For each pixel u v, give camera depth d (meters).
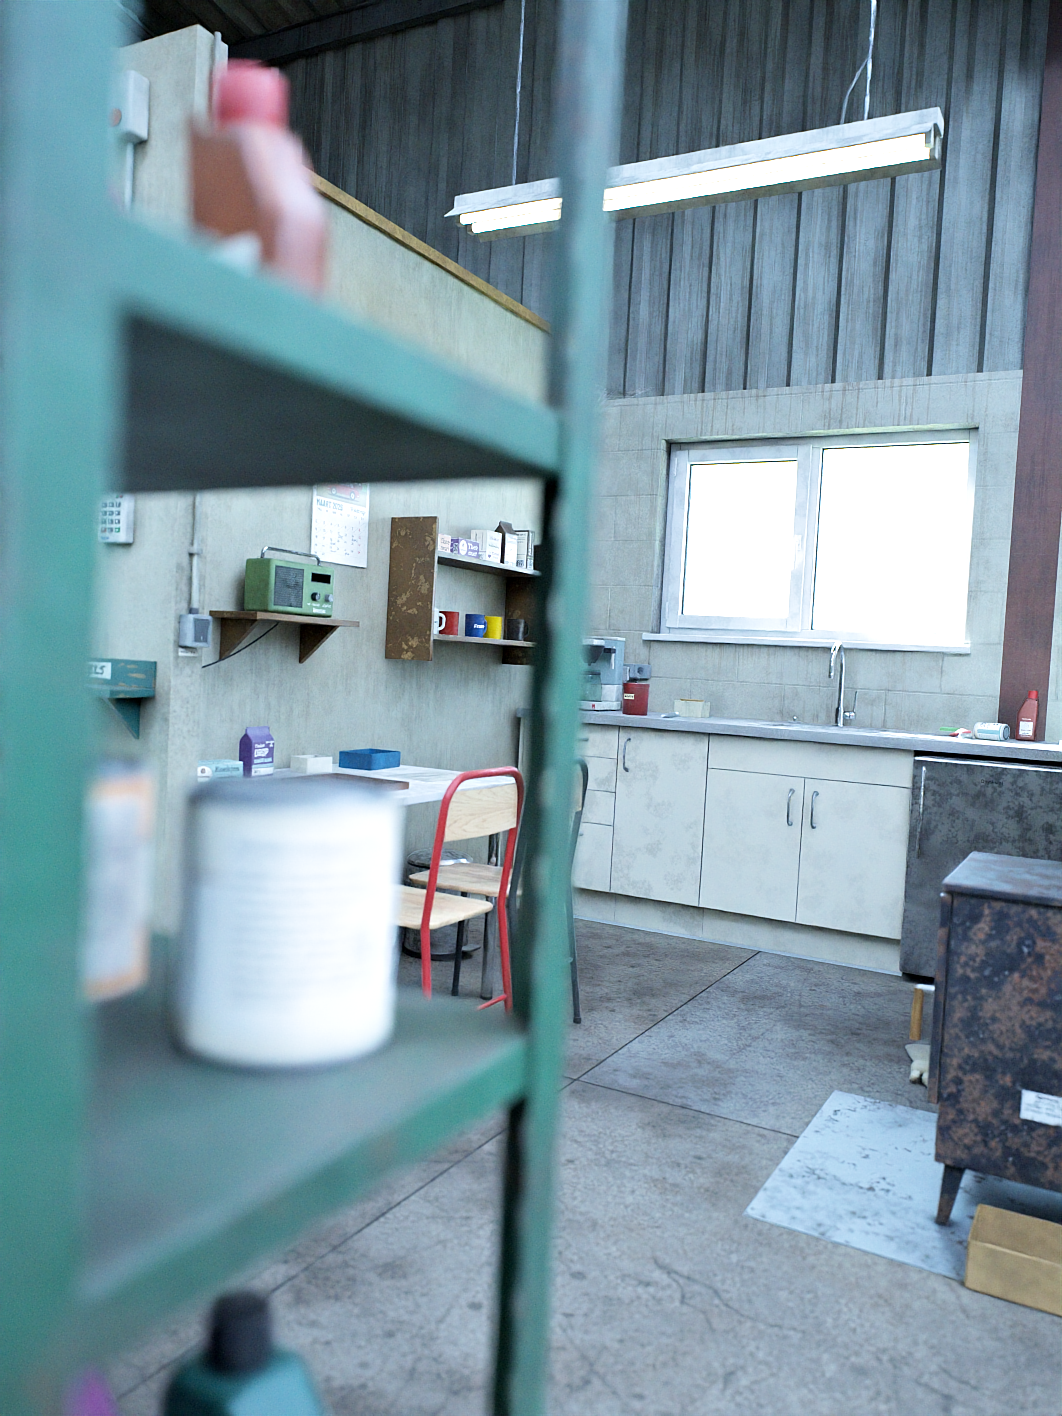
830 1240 2.175
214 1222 0.384
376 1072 0.523
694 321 5.102
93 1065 0.513
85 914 0.321
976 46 4.503
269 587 3.252
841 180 3.175
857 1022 3.568
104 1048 0.535
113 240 0.314
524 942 0.624
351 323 0.415
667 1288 1.979
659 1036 3.329
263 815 0.511
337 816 0.520
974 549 4.501
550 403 0.612
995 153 4.459
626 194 3.341
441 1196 2.271
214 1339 0.574
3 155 0.285
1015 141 4.417
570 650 0.587
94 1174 0.409
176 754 2.716
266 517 3.436
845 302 4.740
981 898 2.191
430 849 4.132
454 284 4.262
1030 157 4.411
